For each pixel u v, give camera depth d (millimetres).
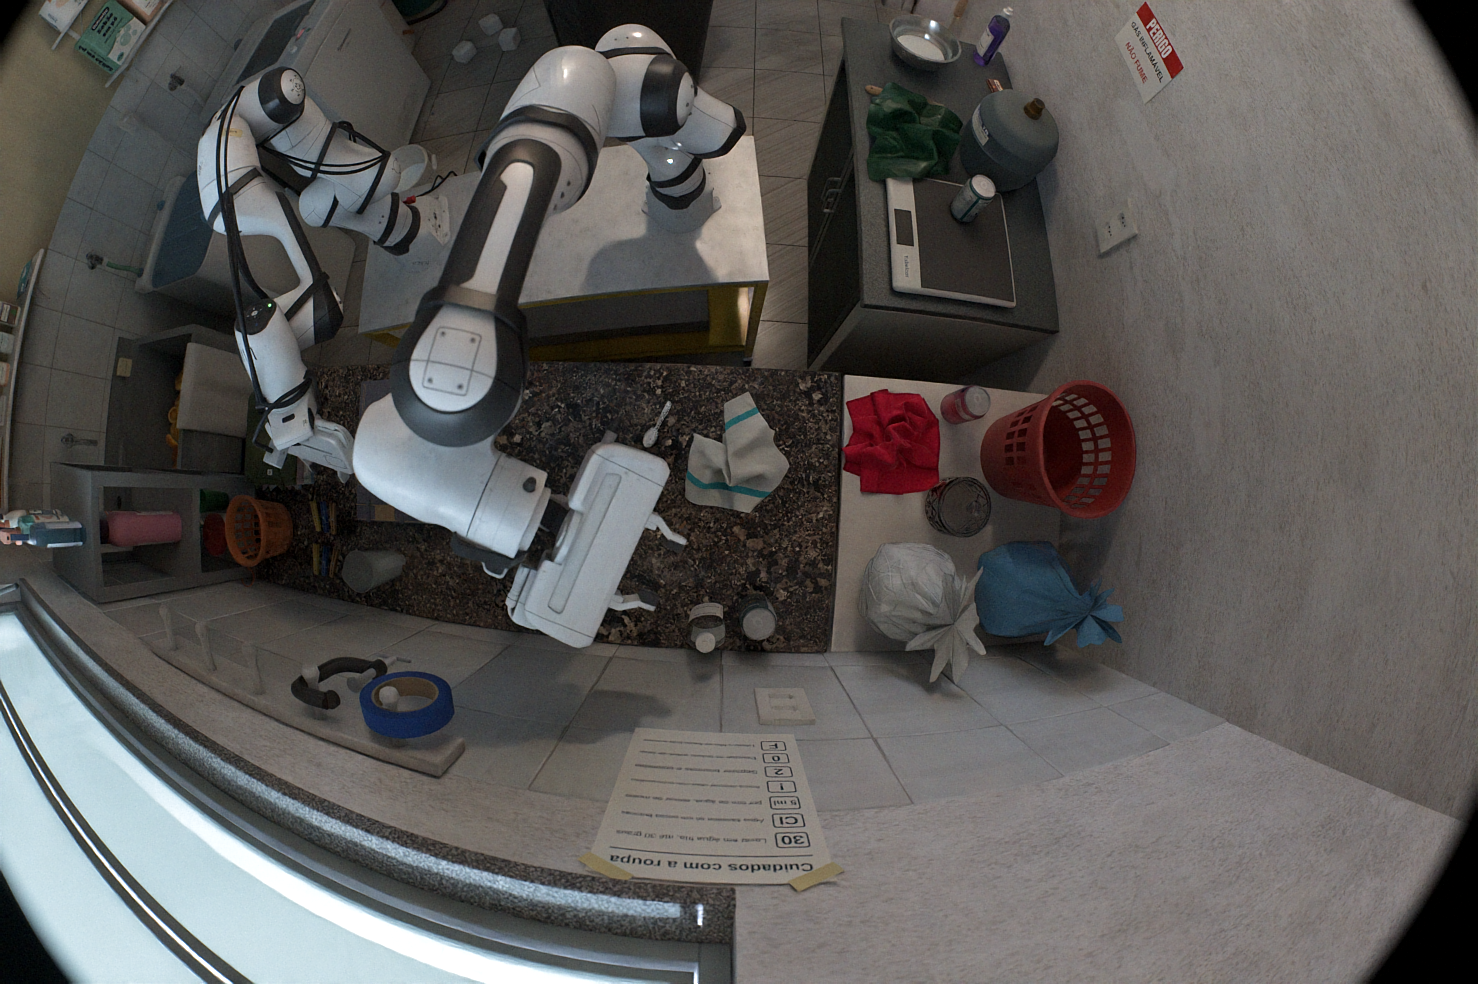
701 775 518
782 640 992
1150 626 684
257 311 488
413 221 989
